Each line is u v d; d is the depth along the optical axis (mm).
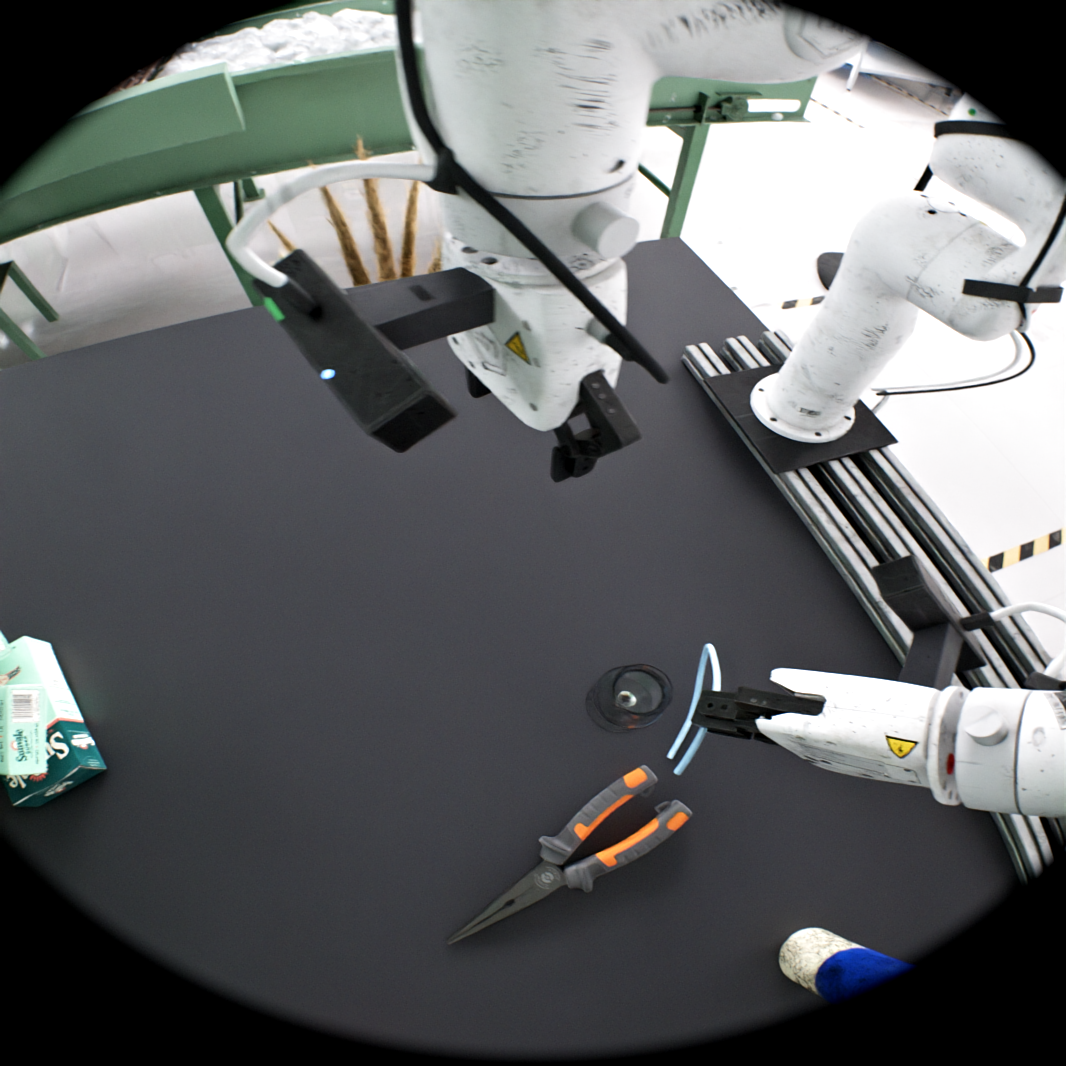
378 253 1045
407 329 228
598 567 606
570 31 132
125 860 438
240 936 411
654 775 473
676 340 800
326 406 722
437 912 432
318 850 455
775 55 154
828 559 616
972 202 2473
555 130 161
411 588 589
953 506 1480
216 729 507
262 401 726
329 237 2098
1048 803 214
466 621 571
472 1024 380
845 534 603
